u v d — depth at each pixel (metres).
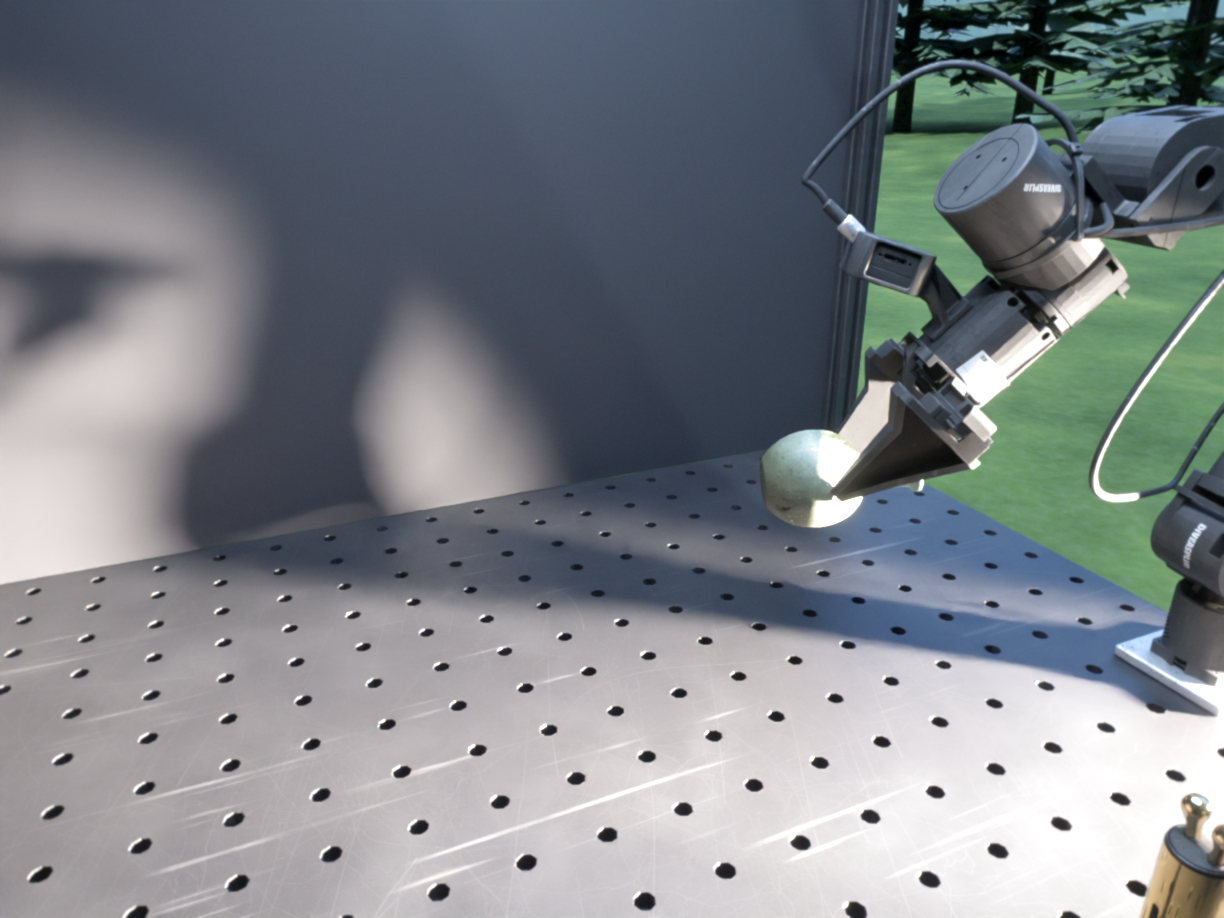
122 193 0.740
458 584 0.810
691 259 0.978
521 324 0.924
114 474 0.815
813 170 0.516
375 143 0.806
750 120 0.948
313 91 0.771
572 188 0.895
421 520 0.932
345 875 0.508
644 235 0.945
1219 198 0.493
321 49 0.762
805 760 0.595
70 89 0.702
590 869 0.511
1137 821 0.545
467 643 0.722
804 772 0.584
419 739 0.615
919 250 0.516
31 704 0.650
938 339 0.529
